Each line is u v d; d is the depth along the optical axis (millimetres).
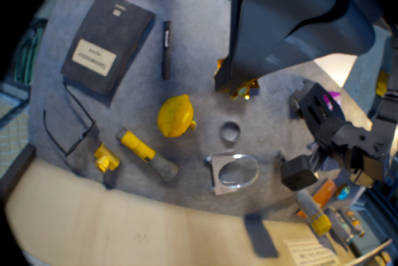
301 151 635
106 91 407
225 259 517
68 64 348
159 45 400
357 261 338
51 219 332
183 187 604
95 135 466
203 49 425
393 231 1705
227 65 91
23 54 554
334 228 782
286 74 492
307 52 62
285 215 800
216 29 407
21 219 261
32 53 612
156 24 374
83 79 378
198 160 567
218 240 577
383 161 151
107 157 464
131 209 523
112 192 536
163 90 454
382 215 2094
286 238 724
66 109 412
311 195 776
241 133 553
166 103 422
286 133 585
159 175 516
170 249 469
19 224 246
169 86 452
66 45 335
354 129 198
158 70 428
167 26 369
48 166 451
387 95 187
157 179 571
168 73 423
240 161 599
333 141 214
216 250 536
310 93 233
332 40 51
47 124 412
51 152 452
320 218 606
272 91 509
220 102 497
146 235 472
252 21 53
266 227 740
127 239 429
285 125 570
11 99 645
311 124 256
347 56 617
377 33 1305
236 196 669
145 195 591
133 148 468
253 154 596
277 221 809
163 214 571
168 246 475
